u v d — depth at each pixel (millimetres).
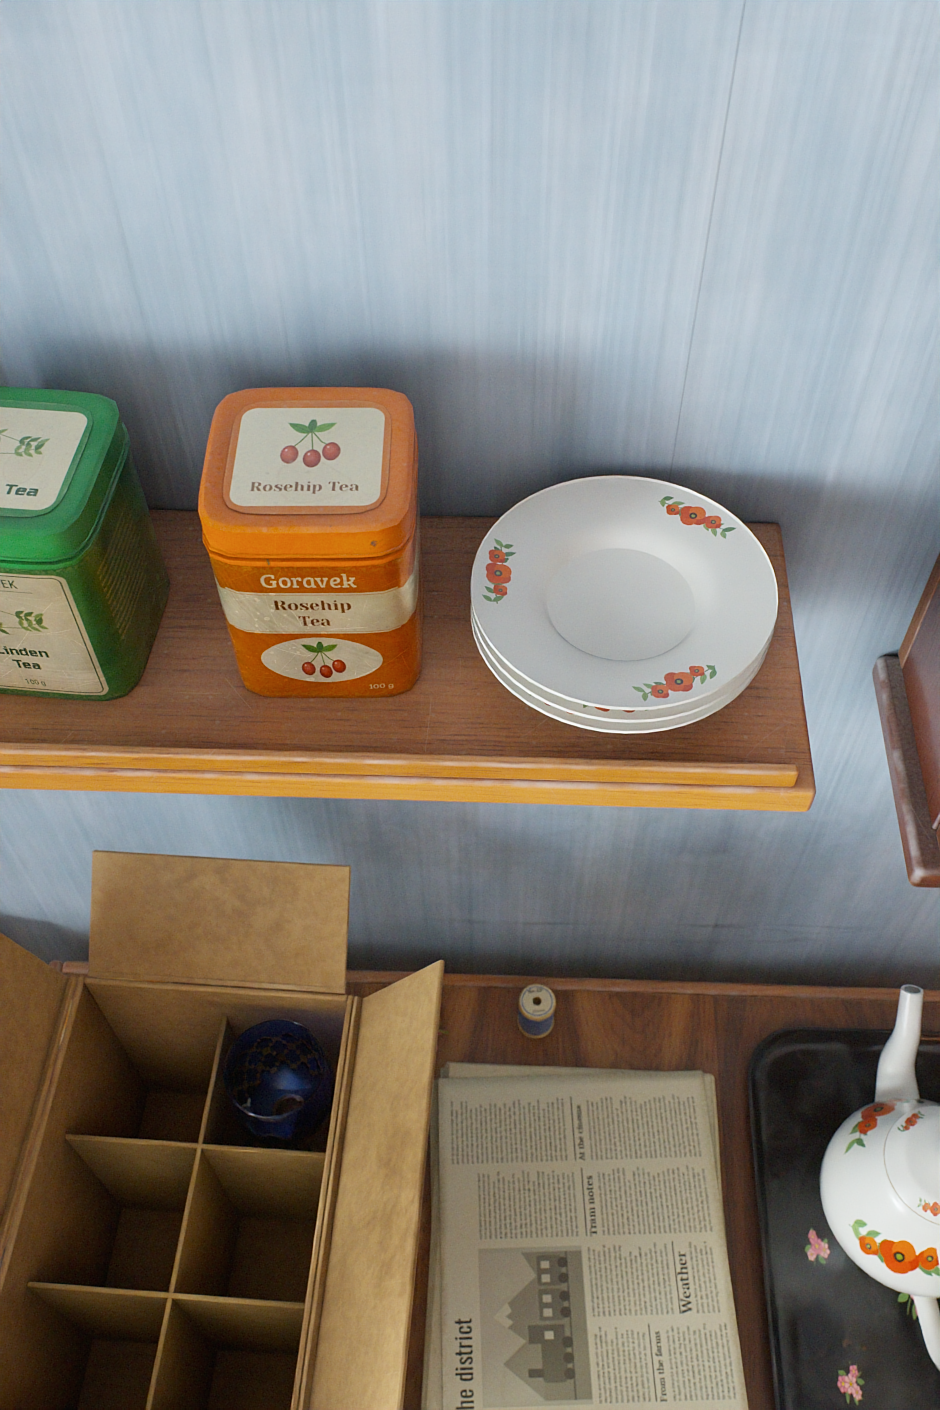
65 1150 825
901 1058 941
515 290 563
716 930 1050
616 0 463
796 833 922
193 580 650
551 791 581
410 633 578
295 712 602
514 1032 1032
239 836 958
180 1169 860
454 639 626
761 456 635
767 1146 975
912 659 722
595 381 602
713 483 651
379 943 1095
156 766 581
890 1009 1040
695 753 586
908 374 591
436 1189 948
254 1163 836
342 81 491
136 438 642
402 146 511
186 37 480
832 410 610
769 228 534
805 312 566
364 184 525
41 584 539
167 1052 933
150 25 477
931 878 670
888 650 752
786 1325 903
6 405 560
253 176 524
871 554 688
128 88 497
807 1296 914
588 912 1033
